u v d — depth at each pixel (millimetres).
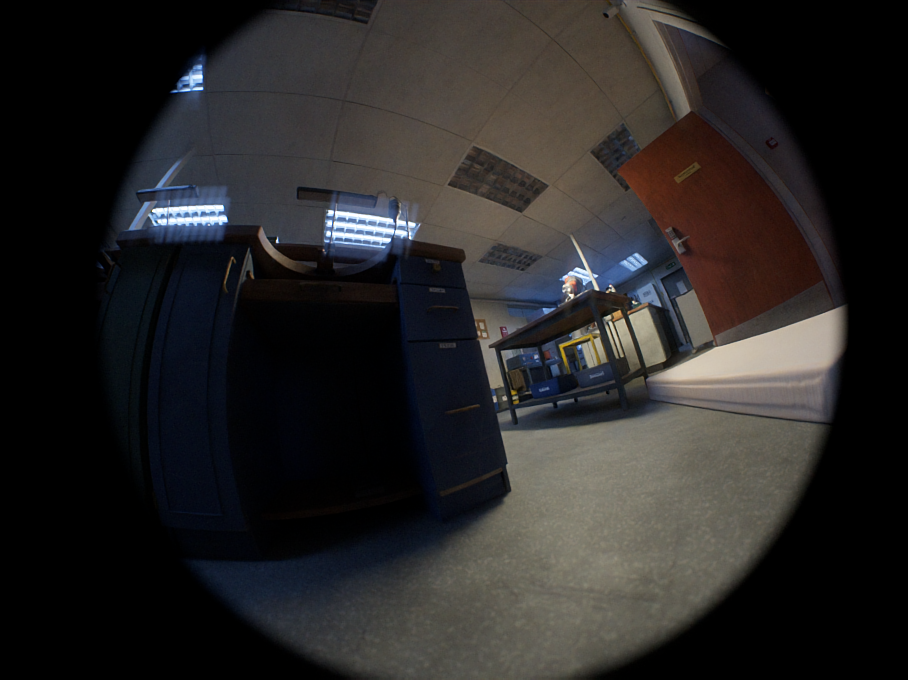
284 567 226
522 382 4260
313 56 668
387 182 1992
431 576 275
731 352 699
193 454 234
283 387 804
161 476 149
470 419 674
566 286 2256
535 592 198
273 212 1776
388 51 833
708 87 739
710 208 1073
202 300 361
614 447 735
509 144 1840
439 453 581
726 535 116
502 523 456
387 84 1082
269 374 726
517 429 1816
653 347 2395
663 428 682
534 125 1647
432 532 457
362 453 883
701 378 642
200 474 226
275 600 125
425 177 2057
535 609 161
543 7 584
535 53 967
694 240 1242
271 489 467
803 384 163
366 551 359
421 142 1667
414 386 627
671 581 110
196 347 323
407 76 1061
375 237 2787
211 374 333
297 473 689
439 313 769
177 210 1066
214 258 405
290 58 600
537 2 551
